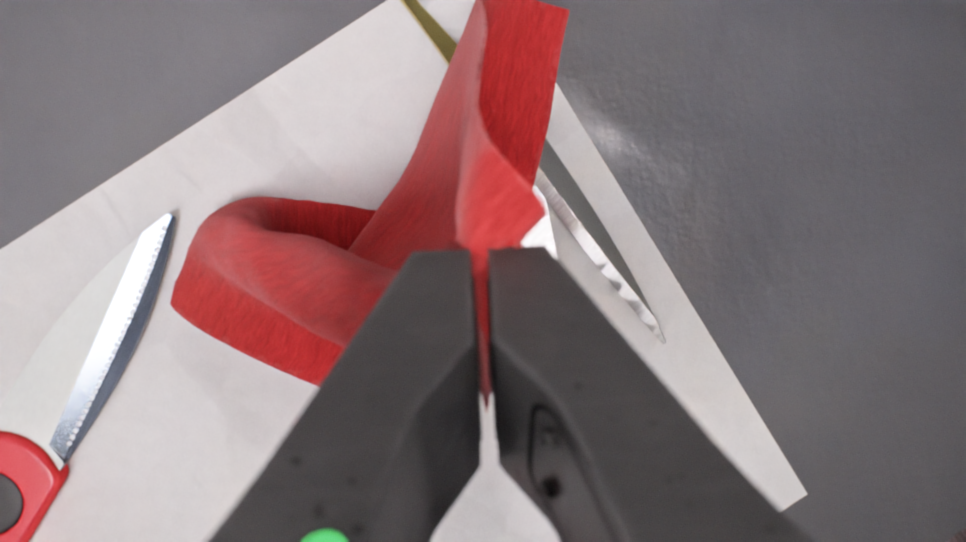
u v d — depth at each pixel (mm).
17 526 229
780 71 245
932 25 247
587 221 240
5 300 233
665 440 84
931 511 264
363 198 238
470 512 251
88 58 228
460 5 235
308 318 168
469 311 102
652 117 243
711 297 250
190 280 231
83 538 242
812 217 250
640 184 245
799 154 248
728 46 243
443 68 236
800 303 253
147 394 239
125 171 232
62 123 230
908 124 250
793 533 74
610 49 240
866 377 257
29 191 231
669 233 247
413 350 97
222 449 243
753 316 252
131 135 232
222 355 240
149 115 231
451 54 231
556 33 233
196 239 219
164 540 244
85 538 242
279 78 233
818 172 249
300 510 79
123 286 228
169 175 233
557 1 237
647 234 246
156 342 238
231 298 233
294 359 240
